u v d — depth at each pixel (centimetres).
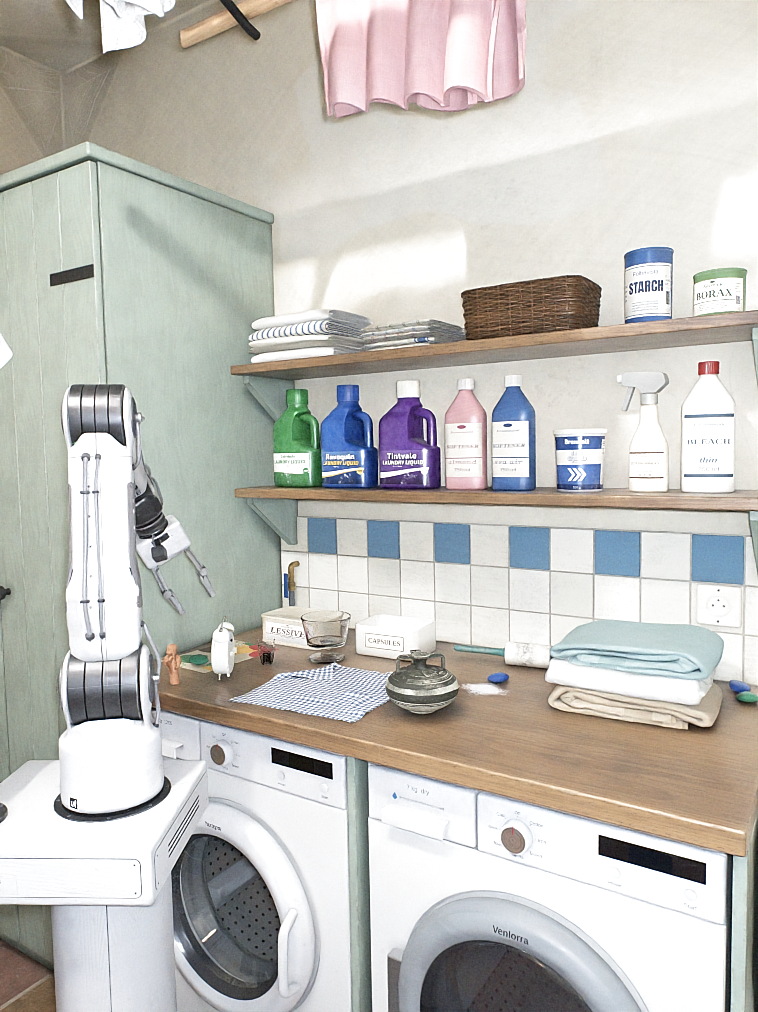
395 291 189.8
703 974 104.0
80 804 104.0
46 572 179.3
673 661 131.0
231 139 216.2
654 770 111.9
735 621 150.0
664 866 105.4
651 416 143.9
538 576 173.1
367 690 151.4
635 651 131.3
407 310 188.3
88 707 104.2
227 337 196.0
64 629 177.0
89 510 105.2
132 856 95.7
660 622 158.9
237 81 213.4
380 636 174.5
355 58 115.3
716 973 103.0
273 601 214.1
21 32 230.5
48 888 96.4
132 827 101.2
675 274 153.2
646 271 140.8
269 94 207.4
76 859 96.0
